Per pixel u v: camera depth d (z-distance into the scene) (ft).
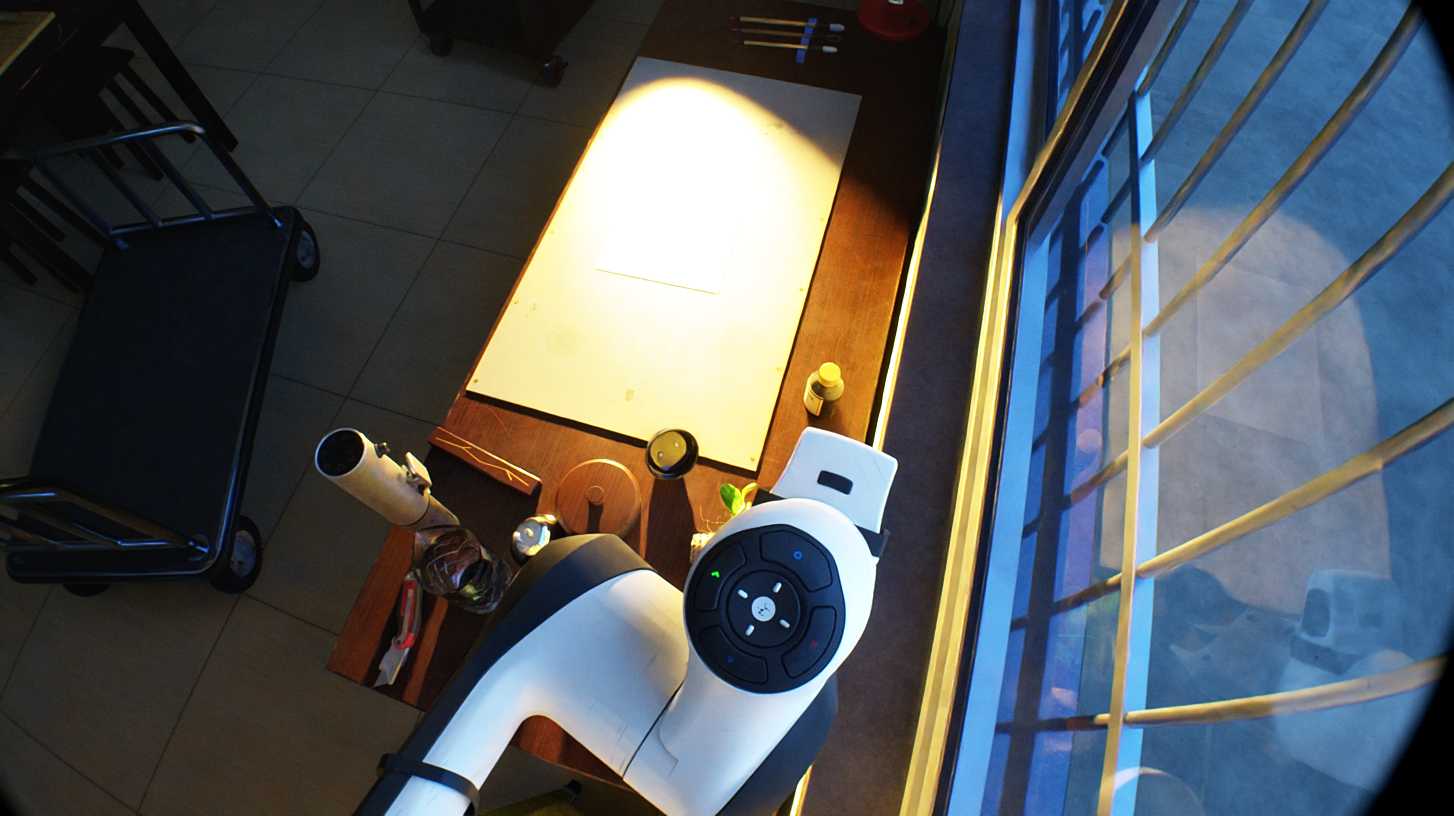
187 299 6.119
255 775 5.085
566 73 8.673
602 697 1.118
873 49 5.012
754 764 1.054
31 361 7.045
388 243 7.517
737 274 4.110
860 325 3.922
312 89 8.832
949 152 3.418
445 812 0.997
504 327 4.009
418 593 3.272
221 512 5.134
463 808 1.071
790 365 3.823
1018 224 2.932
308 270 7.136
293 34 9.453
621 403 3.748
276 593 5.776
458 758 1.029
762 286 4.062
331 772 5.096
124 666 5.493
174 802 4.976
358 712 5.307
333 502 6.149
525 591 1.187
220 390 5.645
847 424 3.645
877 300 3.995
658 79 4.934
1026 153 3.303
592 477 3.432
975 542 2.330
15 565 4.963
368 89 8.750
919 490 2.625
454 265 7.331
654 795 1.100
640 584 1.236
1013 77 3.583
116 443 5.451
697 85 4.886
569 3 8.348
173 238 6.486
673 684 1.110
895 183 4.399
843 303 3.996
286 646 5.563
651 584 1.251
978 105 3.567
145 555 4.987
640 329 3.962
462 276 7.258
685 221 4.311
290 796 5.012
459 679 1.110
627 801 4.959
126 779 5.049
